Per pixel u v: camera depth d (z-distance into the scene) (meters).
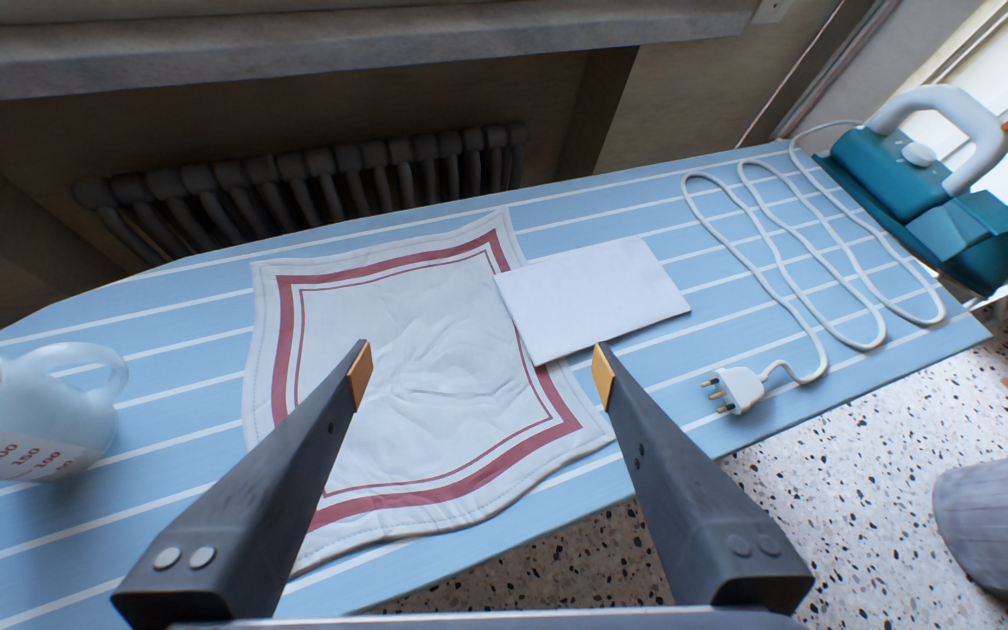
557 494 0.316
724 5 0.596
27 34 0.385
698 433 0.354
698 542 0.088
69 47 0.382
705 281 0.443
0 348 0.325
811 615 1.030
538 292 0.402
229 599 0.076
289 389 0.332
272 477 0.096
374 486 0.304
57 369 0.322
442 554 0.287
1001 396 1.436
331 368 0.346
